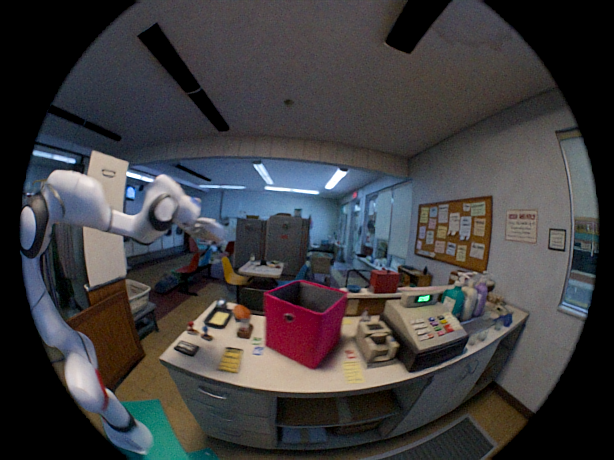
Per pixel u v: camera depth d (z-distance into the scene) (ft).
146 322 4.666
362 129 8.174
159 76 3.236
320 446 1.875
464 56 1.800
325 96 5.875
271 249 14.058
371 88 4.919
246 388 1.496
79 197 0.433
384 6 1.356
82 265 2.757
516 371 1.464
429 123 6.031
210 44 2.676
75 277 1.676
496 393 1.707
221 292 10.565
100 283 2.199
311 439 1.971
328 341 2.238
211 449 1.322
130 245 10.550
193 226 1.769
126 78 2.286
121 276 3.114
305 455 1.743
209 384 1.504
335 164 10.683
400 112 5.954
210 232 1.589
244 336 2.455
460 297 2.808
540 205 2.061
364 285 15.237
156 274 10.643
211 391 1.512
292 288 2.931
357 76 4.427
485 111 3.469
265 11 1.844
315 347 1.940
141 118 5.528
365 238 19.166
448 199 6.974
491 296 3.592
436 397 1.813
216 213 31.214
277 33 2.731
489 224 4.444
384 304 3.667
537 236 2.223
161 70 2.976
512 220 3.360
